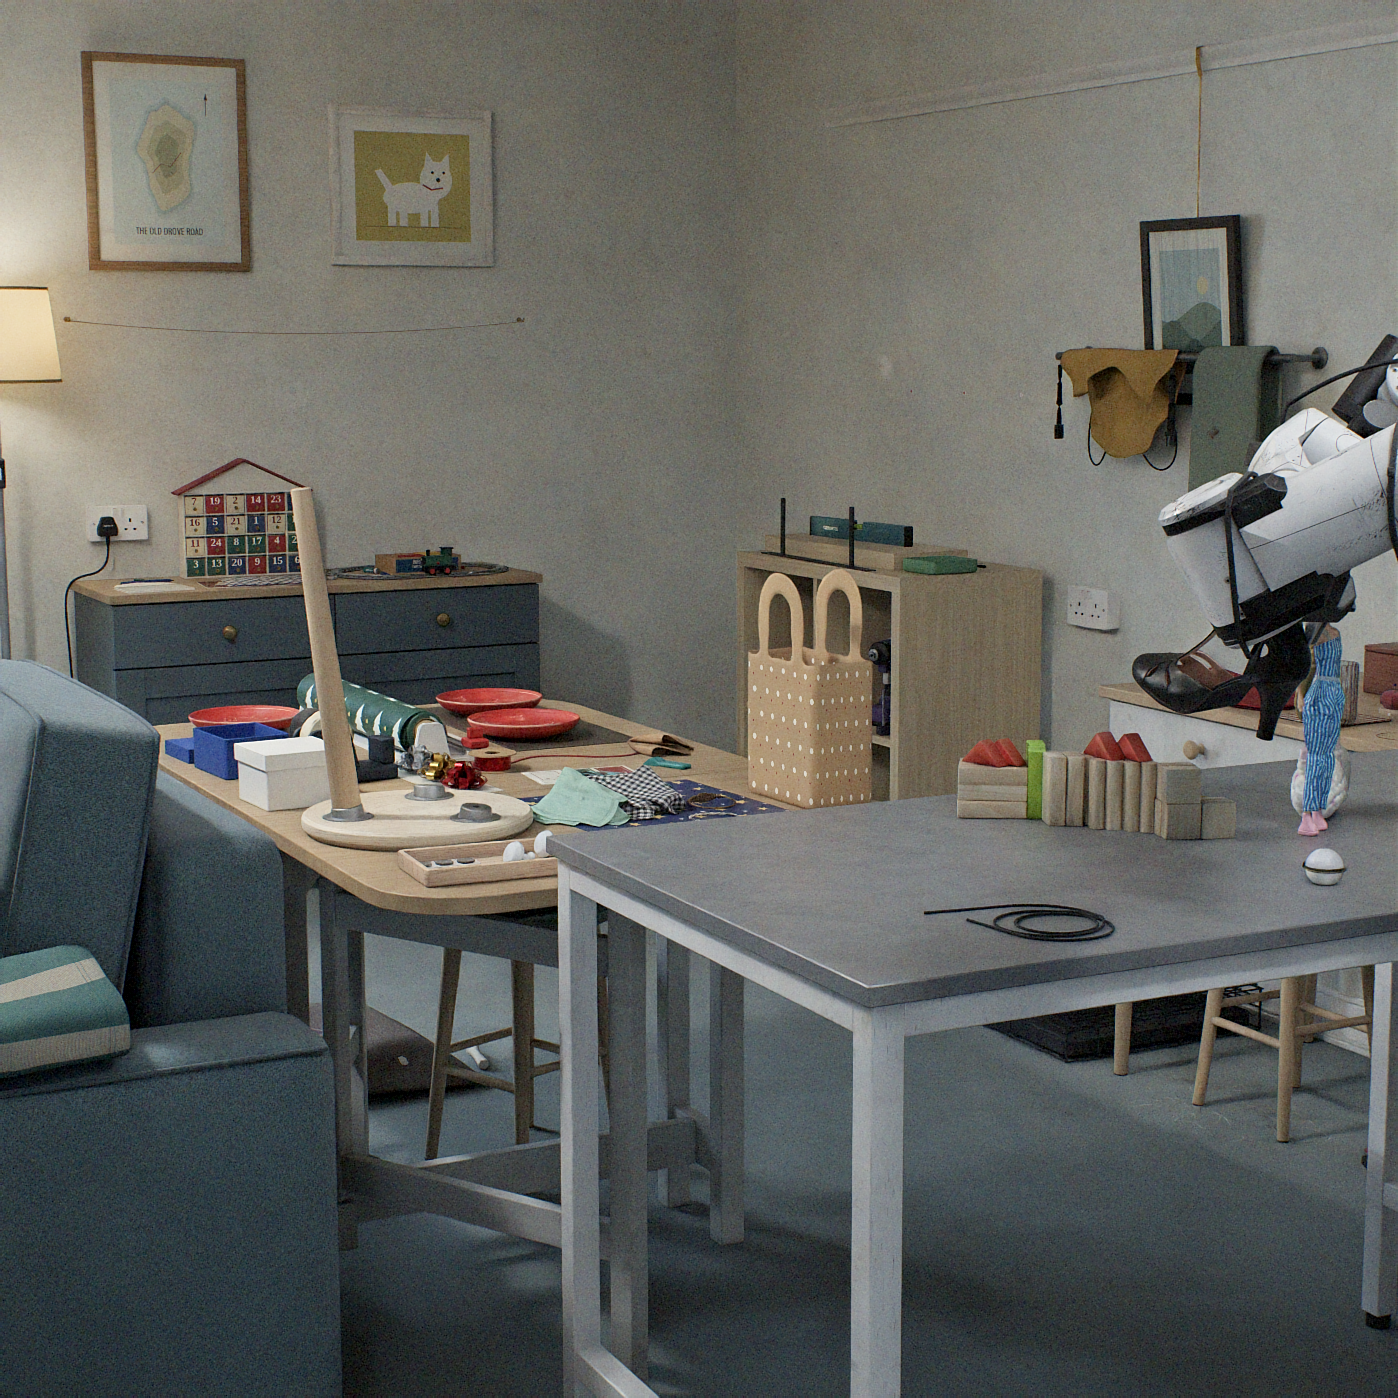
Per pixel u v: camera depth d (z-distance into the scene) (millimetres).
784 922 2306
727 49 6579
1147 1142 4121
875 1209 2123
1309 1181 3928
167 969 2775
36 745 2670
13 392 5818
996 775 2794
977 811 2798
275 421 6129
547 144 6372
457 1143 4124
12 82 5723
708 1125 3692
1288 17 4635
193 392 6021
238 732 3599
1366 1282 3348
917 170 5830
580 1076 2721
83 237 5847
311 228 6106
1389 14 4397
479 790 3374
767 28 6430
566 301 6456
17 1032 2498
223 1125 2634
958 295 5710
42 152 5776
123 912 2737
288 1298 2697
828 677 3199
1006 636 5390
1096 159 5200
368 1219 3483
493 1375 3201
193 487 5942
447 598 5971
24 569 5885
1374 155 4456
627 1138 3045
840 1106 4317
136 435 5969
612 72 6431
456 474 6375
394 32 6140
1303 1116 4256
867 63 5998
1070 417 5349
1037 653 5436
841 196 6153
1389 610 4504
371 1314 3402
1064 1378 3187
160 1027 2713
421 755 3501
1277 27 4665
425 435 6321
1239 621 1947
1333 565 1905
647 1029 4801
